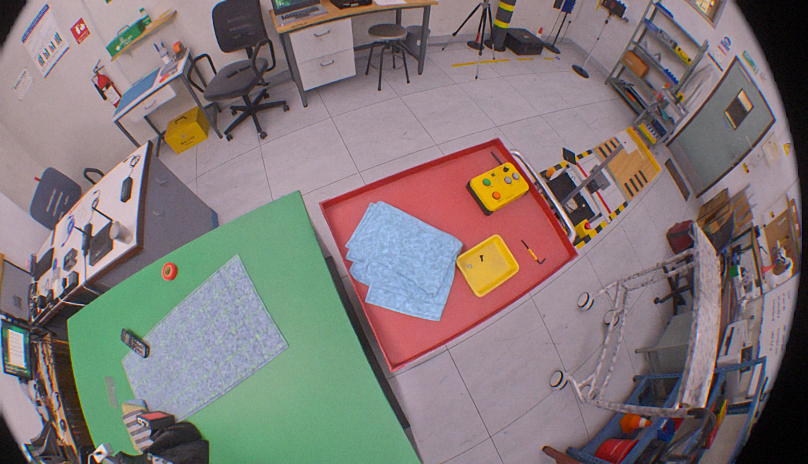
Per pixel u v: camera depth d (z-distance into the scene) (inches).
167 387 19.65
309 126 72.79
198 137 70.80
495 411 43.02
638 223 59.96
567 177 48.78
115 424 15.57
